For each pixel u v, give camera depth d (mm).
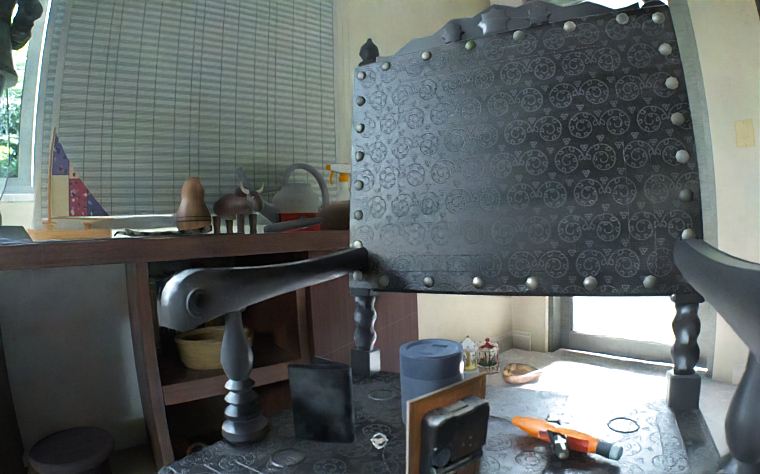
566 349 2212
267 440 513
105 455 718
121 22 968
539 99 635
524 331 2299
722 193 1447
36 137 864
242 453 474
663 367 1724
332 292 1003
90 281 1038
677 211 519
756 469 221
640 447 415
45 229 790
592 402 565
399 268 746
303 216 1106
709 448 380
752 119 1319
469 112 698
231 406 516
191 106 1115
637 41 557
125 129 993
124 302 1101
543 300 2197
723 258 358
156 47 1039
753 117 1315
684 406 491
